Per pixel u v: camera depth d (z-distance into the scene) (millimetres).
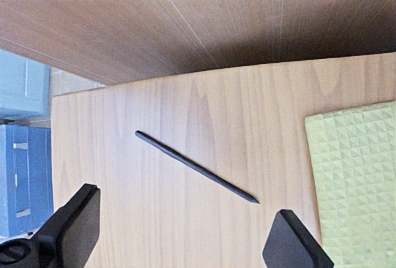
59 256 67
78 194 88
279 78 174
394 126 139
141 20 207
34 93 1357
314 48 272
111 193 223
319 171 153
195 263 194
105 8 183
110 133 224
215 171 190
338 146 148
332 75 161
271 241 108
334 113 151
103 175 227
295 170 169
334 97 161
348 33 229
